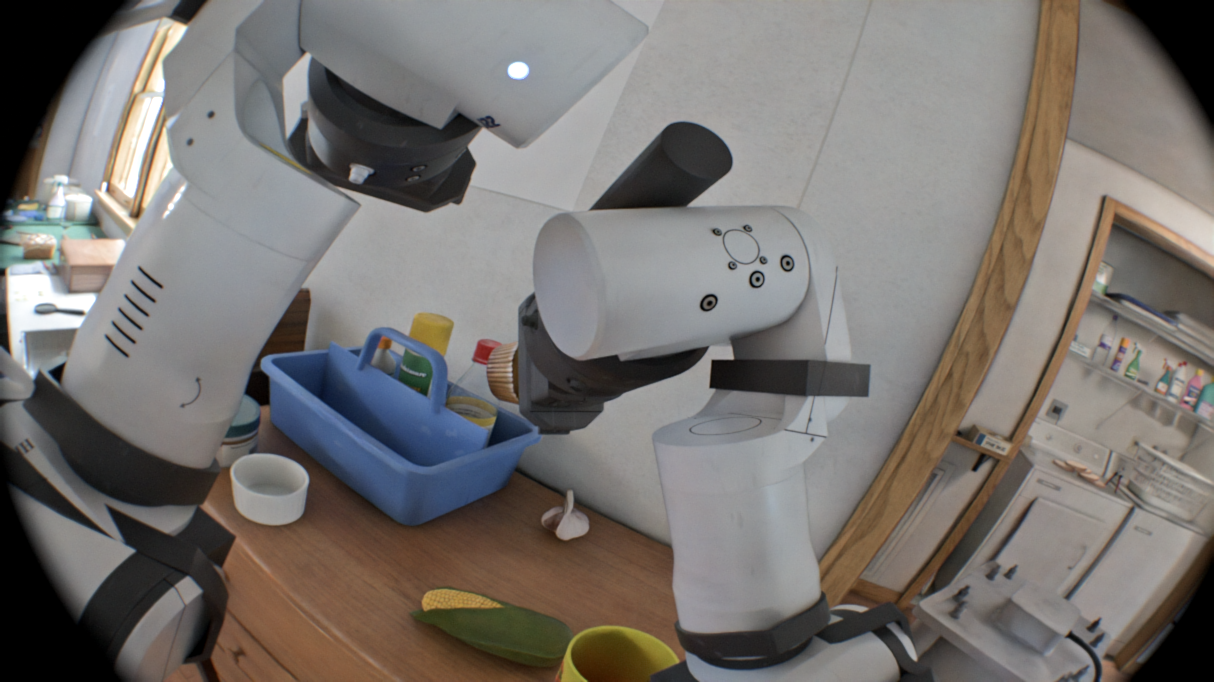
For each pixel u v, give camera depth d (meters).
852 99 0.583
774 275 0.221
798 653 0.230
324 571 0.449
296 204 0.129
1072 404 2.437
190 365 0.127
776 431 0.222
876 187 0.587
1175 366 2.095
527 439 0.695
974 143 0.528
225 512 0.461
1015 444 1.845
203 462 0.149
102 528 0.106
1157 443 2.163
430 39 0.129
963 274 0.555
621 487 0.756
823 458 0.641
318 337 1.003
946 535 1.990
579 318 0.205
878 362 0.607
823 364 0.229
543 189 0.764
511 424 0.751
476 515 0.651
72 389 0.109
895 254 0.587
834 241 0.615
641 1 0.674
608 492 0.765
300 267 0.146
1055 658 0.627
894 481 0.594
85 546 0.097
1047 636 0.650
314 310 1.003
